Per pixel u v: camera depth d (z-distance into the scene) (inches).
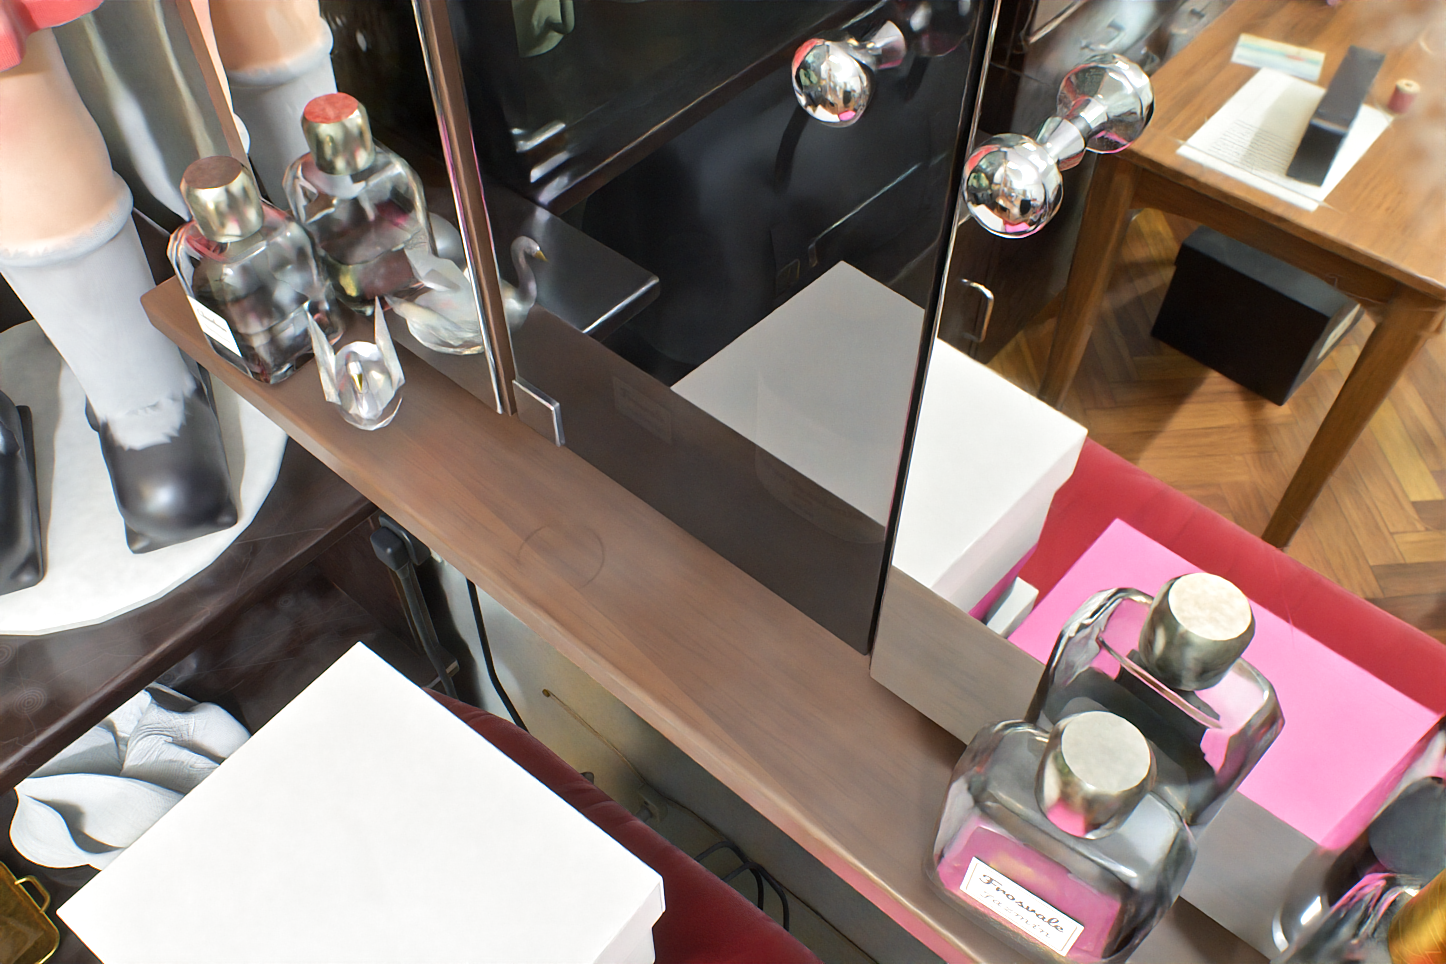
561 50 17.79
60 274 22.58
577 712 38.76
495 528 17.21
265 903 16.32
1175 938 13.64
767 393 15.42
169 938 16.02
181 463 25.09
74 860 34.48
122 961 15.83
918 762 14.98
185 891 16.42
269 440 27.70
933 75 13.57
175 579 25.43
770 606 16.41
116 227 22.72
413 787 17.38
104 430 25.73
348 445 18.18
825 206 16.04
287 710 18.14
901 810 14.58
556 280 20.51
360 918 16.20
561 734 41.54
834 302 14.00
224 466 26.16
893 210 15.25
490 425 18.44
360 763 17.61
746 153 16.45
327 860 16.70
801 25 14.42
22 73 19.66
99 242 22.49
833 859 14.48
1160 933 13.67
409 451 18.11
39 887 34.48
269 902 16.33
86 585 25.17
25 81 19.76
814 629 16.18
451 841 16.88
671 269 15.89
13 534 24.68
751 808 33.36
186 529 25.33
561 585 16.61
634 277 20.18
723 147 16.69
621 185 18.84
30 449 27.12
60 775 34.46
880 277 13.55
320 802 17.23
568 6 17.08
